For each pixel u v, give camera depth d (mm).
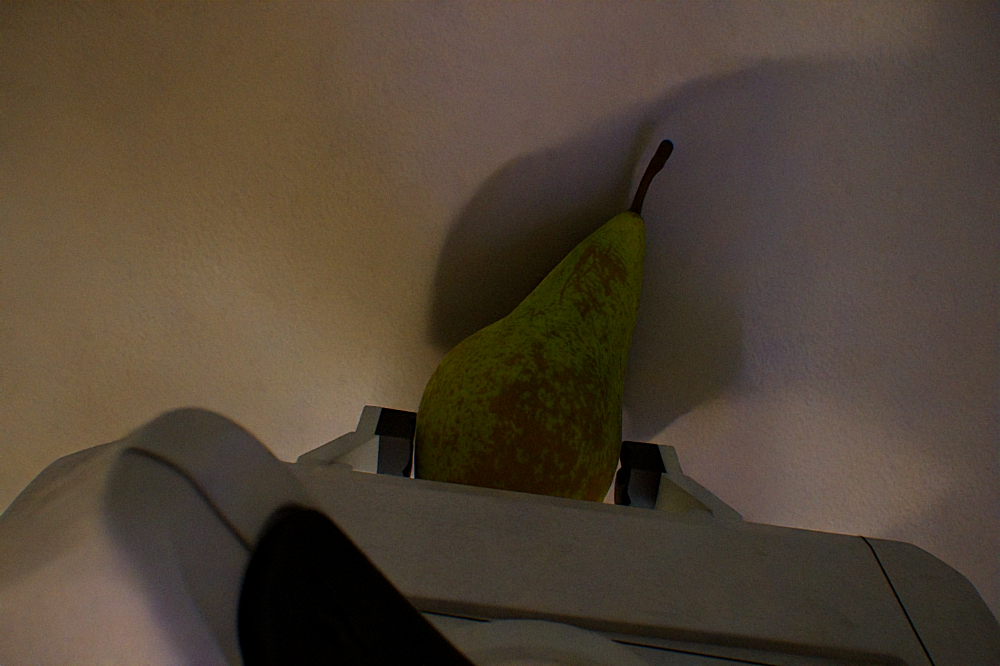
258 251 245
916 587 175
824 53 261
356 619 67
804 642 155
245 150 240
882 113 266
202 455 62
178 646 52
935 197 274
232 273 245
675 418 273
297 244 247
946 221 275
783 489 282
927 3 263
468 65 246
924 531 293
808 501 284
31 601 53
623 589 161
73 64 230
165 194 239
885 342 279
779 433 279
